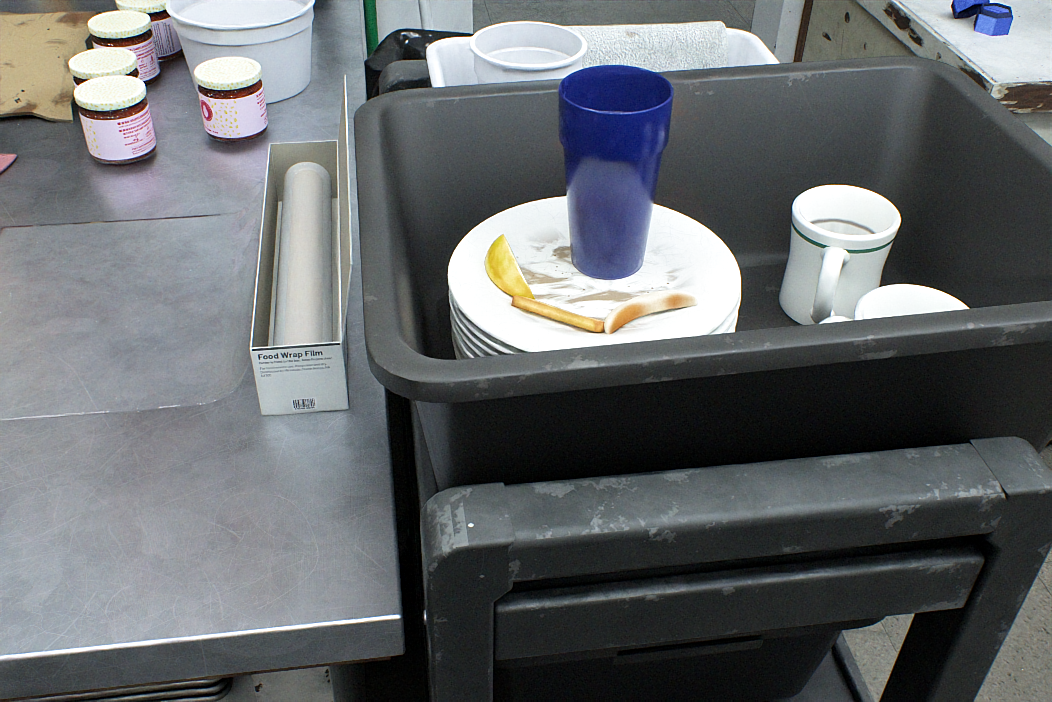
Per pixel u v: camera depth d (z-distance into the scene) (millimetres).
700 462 688
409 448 1230
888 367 648
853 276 856
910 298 779
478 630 659
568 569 635
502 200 911
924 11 1636
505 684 882
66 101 1223
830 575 687
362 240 684
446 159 884
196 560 703
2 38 1273
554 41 1080
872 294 769
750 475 660
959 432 708
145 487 756
